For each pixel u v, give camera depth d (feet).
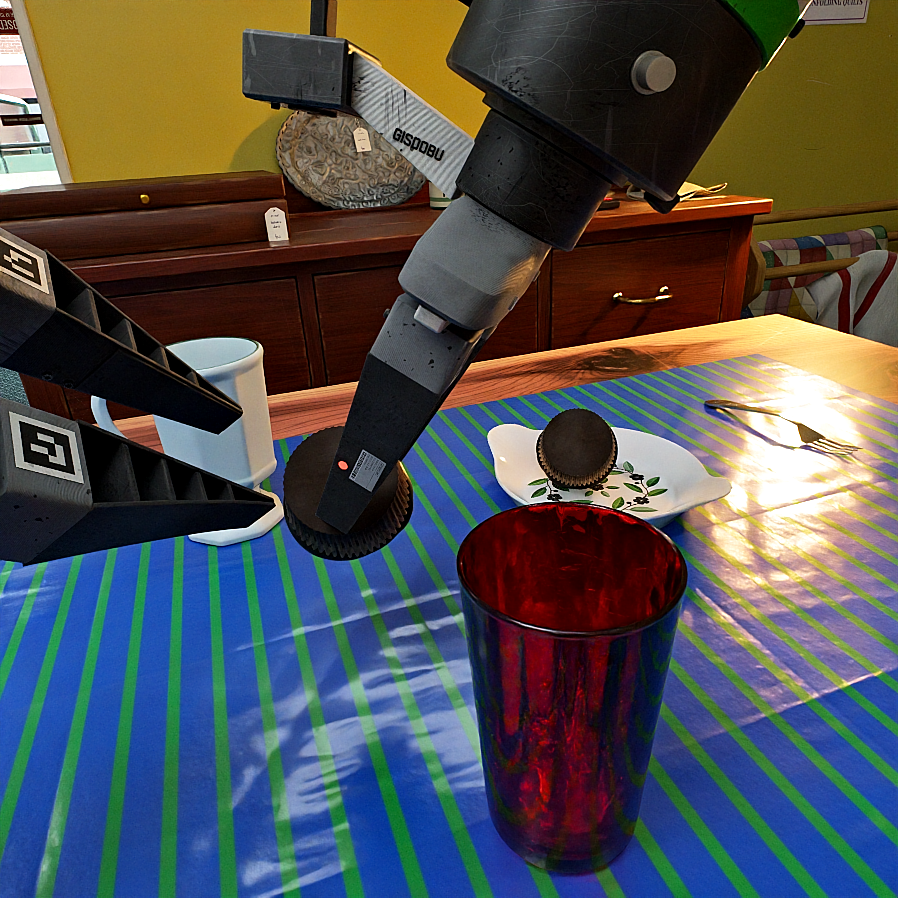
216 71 3.903
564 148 0.748
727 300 3.933
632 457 1.925
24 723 1.169
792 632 1.275
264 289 3.108
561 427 1.709
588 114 0.678
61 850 0.952
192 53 3.833
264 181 3.057
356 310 3.280
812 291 4.730
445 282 0.675
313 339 3.278
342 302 3.243
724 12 0.646
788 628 1.285
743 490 1.767
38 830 0.982
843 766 1.009
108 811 1.005
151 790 1.034
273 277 3.105
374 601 1.425
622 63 0.656
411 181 4.295
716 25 0.651
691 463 1.774
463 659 1.255
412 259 0.687
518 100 0.690
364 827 0.960
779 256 5.172
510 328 3.574
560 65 0.666
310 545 1.075
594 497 1.741
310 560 1.577
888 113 5.411
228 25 3.833
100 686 1.240
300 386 3.346
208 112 3.971
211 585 1.507
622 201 3.938
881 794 0.965
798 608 1.335
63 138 3.806
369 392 0.802
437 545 1.606
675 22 0.641
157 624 1.394
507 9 0.685
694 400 2.347
